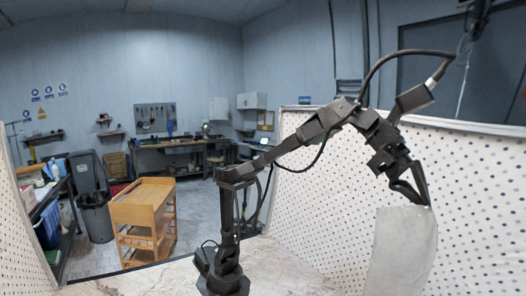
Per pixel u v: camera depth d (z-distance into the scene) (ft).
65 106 11.228
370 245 1.408
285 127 2.334
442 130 0.574
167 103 13.159
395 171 0.519
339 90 6.851
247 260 2.602
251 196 8.178
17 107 10.130
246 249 2.834
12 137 10.775
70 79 10.593
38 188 5.540
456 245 0.554
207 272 2.439
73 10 8.308
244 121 15.521
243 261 2.594
